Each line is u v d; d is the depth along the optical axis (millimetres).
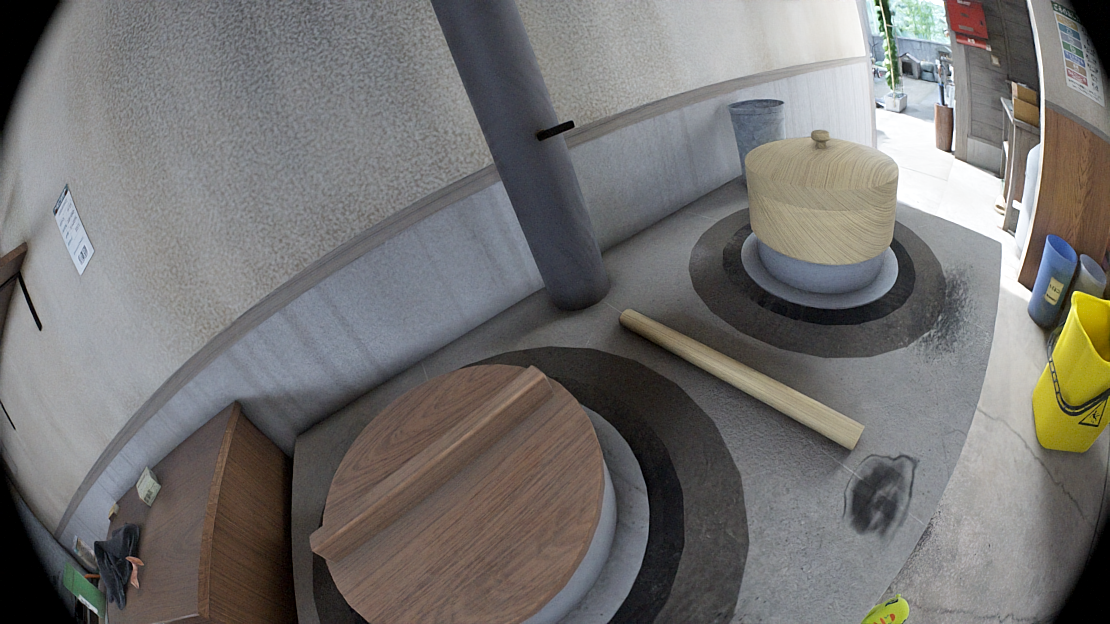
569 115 609
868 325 381
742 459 324
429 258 590
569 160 515
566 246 554
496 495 282
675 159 759
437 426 369
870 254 385
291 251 468
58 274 169
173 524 242
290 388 534
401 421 391
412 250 571
